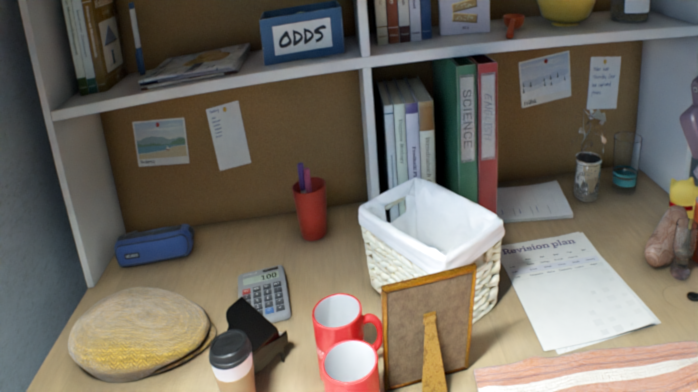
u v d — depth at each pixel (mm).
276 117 1237
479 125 989
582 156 1206
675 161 1126
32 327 1023
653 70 1182
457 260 794
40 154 1111
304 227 1171
